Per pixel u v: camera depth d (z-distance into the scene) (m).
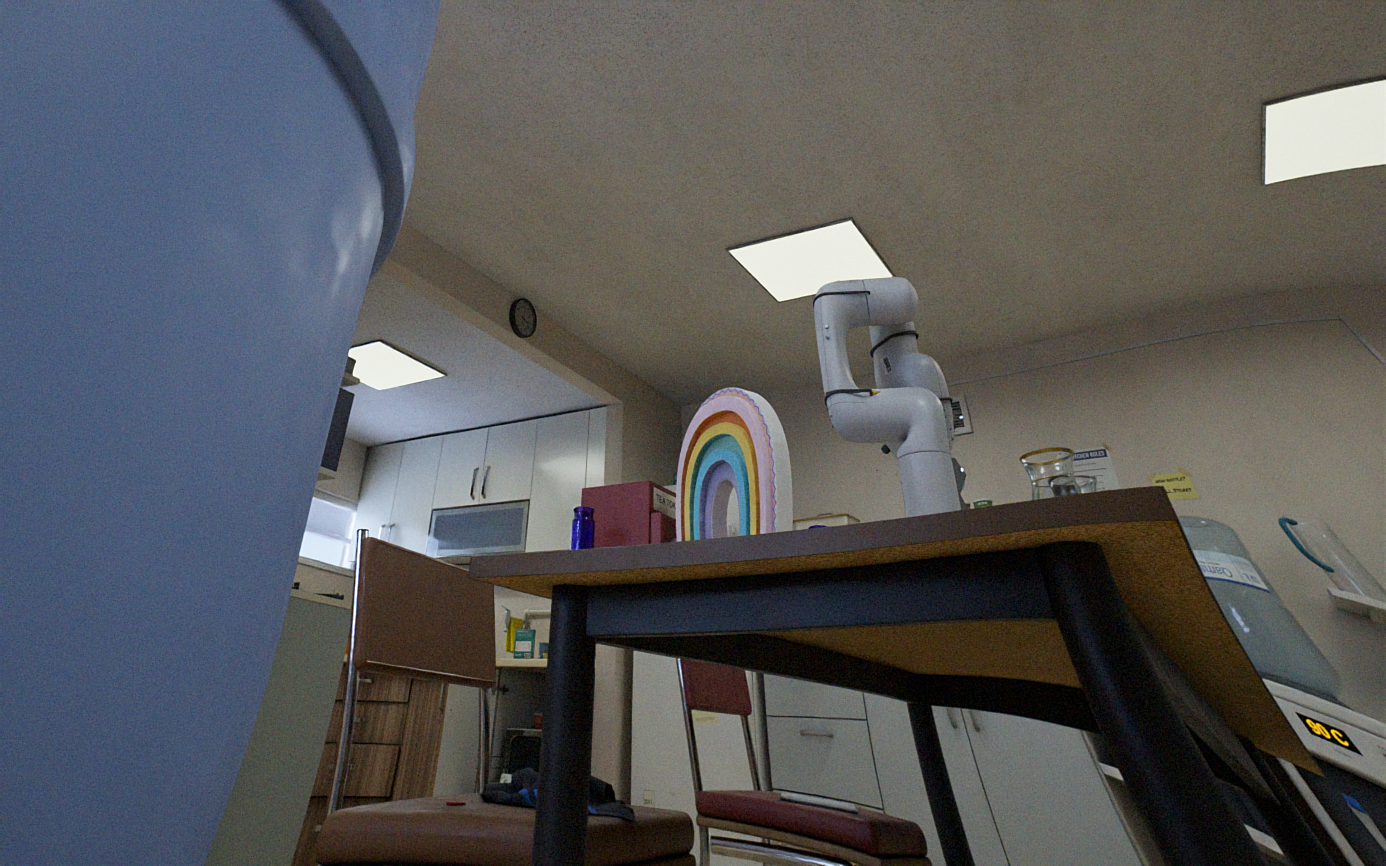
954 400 4.283
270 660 0.230
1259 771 1.694
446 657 1.320
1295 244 3.415
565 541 4.763
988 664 1.682
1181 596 0.889
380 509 5.677
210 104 0.205
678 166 3.145
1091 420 3.870
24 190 0.154
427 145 3.106
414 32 0.351
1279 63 2.556
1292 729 1.447
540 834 0.835
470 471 5.457
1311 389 3.512
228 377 0.197
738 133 2.964
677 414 5.108
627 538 1.108
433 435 5.885
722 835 3.165
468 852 0.953
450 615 1.377
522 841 0.931
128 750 0.160
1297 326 3.647
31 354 0.147
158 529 0.166
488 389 5.103
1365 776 2.828
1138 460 3.659
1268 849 2.791
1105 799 2.816
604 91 2.812
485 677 1.386
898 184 3.169
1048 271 3.656
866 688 1.668
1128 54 2.558
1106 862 2.781
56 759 0.147
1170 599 0.911
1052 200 3.211
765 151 3.042
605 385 4.506
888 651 1.567
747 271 3.740
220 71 0.211
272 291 0.220
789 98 2.797
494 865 0.937
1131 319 4.028
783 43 2.588
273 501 0.217
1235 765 1.413
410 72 0.349
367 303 4.210
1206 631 1.016
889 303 1.335
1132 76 2.636
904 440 1.207
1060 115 2.805
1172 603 0.927
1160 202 3.200
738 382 4.832
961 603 0.764
